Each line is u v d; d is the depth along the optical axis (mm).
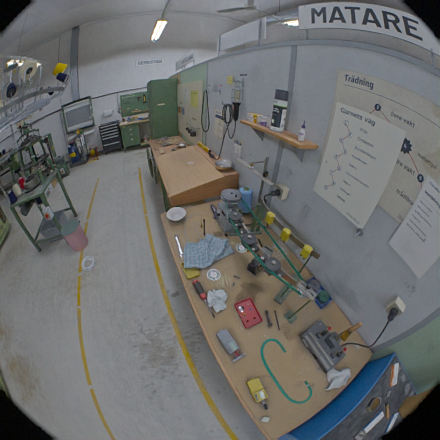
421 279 270
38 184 1485
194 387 896
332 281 719
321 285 794
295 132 750
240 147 1235
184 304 1518
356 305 572
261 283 815
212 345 575
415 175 284
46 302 1174
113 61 3204
